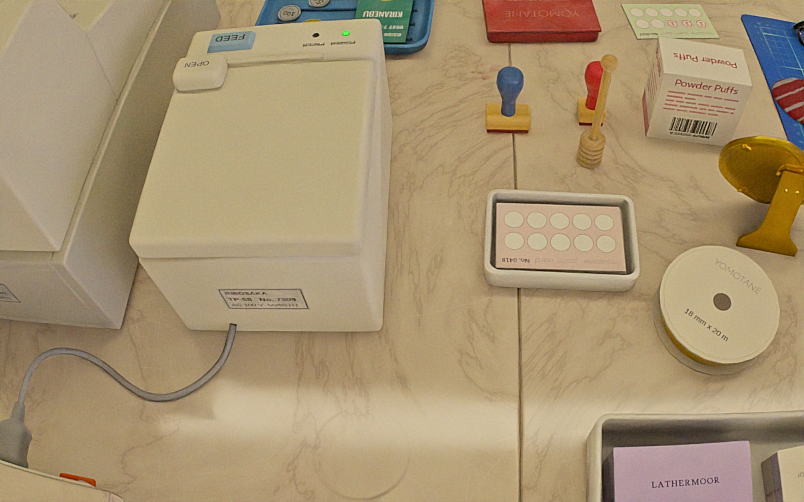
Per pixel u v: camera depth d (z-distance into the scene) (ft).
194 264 1.279
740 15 2.101
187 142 1.349
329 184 1.271
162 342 1.546
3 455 1.171
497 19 2.007
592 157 1.722
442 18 2.105
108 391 1.480
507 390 1.452
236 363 1.512
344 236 1.211
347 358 1.509
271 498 1.344
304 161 1.304
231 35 1.507
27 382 1.300
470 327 1.536
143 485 1.358
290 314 1.450
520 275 1.523
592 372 1.463
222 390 1.478
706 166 1.751
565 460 1.362
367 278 1.321
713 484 1.186
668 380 1.441
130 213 1.593
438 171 1.775
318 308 1.423
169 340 1.548
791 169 1.421
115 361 1.522
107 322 1.512
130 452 1.400
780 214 1.512
